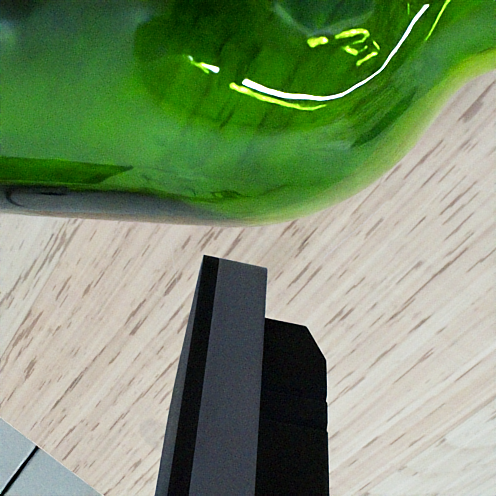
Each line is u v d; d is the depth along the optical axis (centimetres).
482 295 24.7
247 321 10.2
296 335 10.8
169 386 31.9
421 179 23.5
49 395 35.1
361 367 27.8
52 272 31.2
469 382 26.4
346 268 26.0
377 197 24.4
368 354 27.4
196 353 9.6
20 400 36.0
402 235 24.7
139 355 31.7
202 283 10.6
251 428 8.9
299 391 10.1
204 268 10.8
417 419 28.0
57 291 31.6
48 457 106.7
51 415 35.7
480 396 26.5
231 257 27.6
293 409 9.8
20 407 36.3
